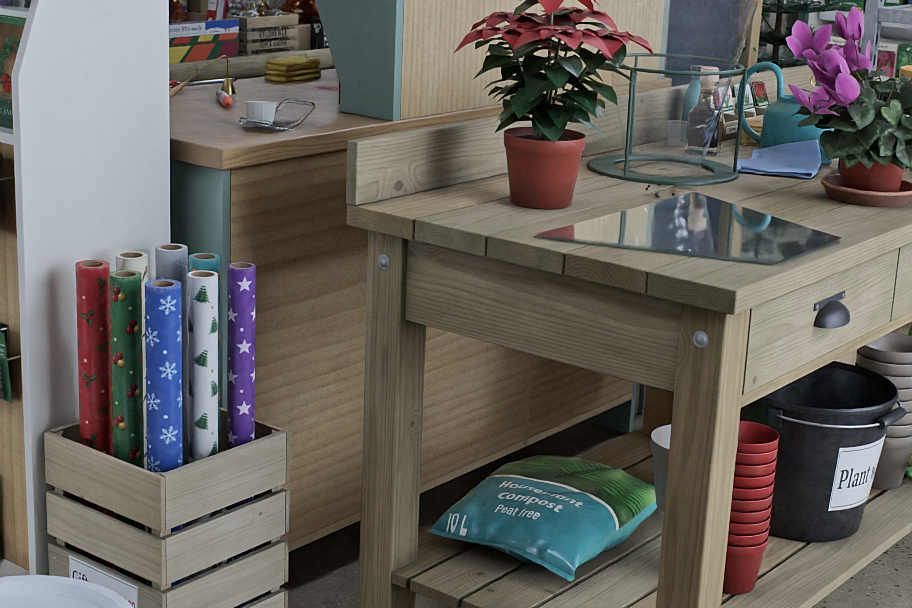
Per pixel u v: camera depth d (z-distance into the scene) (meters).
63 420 2.461
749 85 3.333
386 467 2.497
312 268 2.741
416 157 2.488
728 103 3.208
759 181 2.727
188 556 2.340
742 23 3.987
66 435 2.441
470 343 3.168
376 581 2.562
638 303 2.153
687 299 2.060
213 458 2.341
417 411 2.506
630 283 2.113
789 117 2.667
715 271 2.104
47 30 2.286
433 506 3.302
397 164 2.454
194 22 5.053
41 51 2.285
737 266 2.135
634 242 2.245
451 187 2.564
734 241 2.280
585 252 2.175
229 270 2.371
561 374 3.469
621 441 3.158
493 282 2.305
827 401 2.882
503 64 2.388
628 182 2.668
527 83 2.341
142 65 2.441
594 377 3.586
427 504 3.311
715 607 2.217
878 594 2.985
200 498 2.335
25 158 2.302
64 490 2.415
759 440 2.513
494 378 3.263
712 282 2.047
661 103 3.058
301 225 2.696
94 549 2.395
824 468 2.659
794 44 2.463
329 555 3.050
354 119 2.811
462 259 2.333
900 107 2.496
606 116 2.909
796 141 2.900
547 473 2.717
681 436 2.137
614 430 3.792
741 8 3.981
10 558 2.734
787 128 2.906
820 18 6.007
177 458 2.323
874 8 3.698
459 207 2.420
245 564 2.446
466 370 3.176
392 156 2.441
